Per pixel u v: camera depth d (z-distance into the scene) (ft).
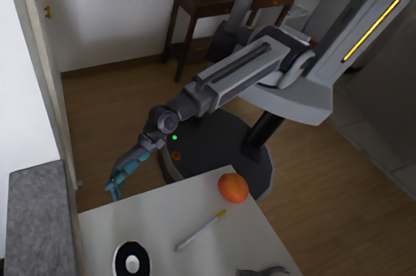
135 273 1.885
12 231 2.041
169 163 4.263
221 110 5.119
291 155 5.196
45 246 1.965
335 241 4.051
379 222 4.265
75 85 6.698
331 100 2.642
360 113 6.052
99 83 6.762
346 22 2.415
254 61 2.409
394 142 5.275
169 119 2.121
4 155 2.199
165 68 7.251
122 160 2.118
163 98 6.369
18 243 1.979
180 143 4.532
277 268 1.980
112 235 2.179
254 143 4.388
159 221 2.264
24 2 1.795
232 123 4.876
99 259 2.051
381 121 5.574
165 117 2.117
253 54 2.369
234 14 3.360
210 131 4.732
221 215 2.287
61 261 1.894
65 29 5.826
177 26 6.828
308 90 2.749
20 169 2.440
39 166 2.462
